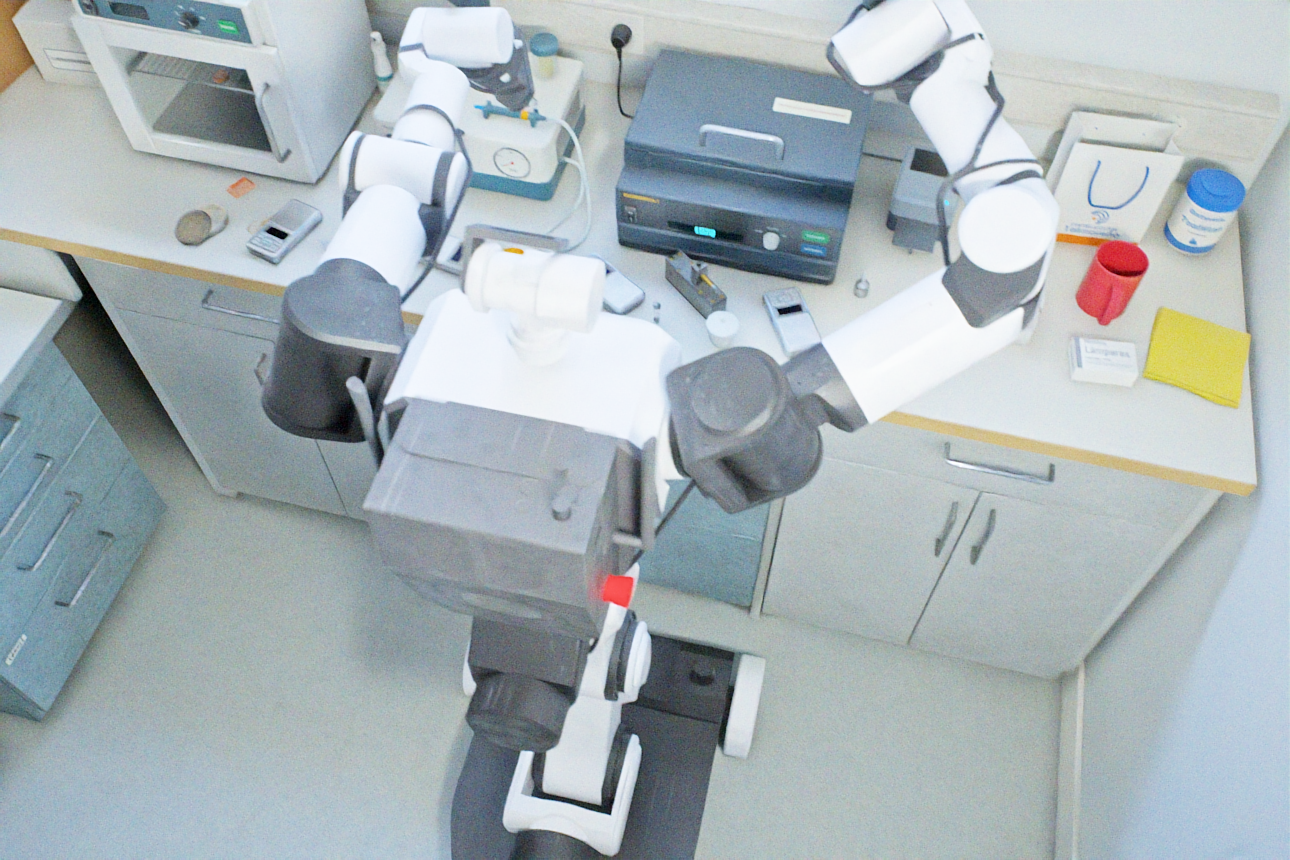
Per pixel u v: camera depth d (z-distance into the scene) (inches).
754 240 67.55
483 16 54.00
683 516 82.31
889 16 41.99
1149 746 71.18
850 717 90.43
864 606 86.79
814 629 94.81
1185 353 66.62
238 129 75.09
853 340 39.24
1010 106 71.81
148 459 103.48
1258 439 64.42
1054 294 69.59
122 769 87.05
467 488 37.68
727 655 85.00
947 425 64.10
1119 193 68.13
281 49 65.75
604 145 76.75
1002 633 84.91
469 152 71.10
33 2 76.55
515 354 41.03
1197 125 69.57
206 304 72.55
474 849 77.59
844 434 69.22
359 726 89.33
